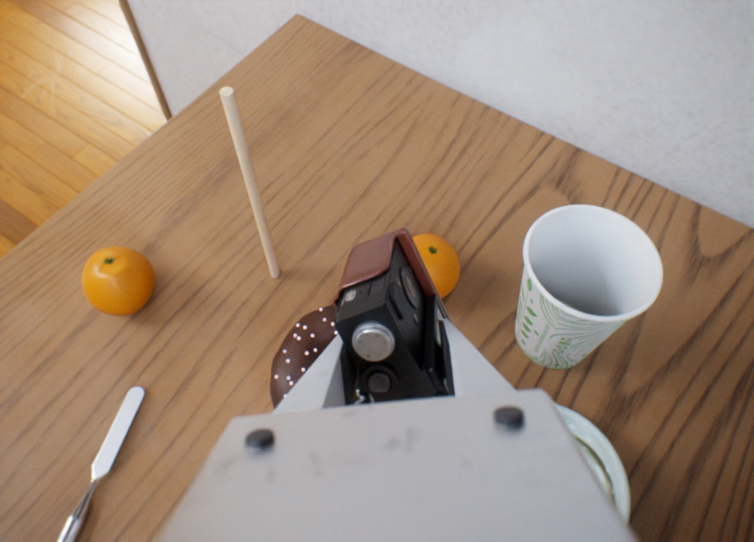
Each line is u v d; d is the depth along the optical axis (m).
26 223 1.445
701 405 0.445
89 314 0.485
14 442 0.432
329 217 0.535
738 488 0.416
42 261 0.512
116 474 0.420
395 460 0.116
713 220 0.532
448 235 0.524
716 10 0.443
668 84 0.503
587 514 0.095
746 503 0.411
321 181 0.557
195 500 0.111
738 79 0.467
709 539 0.399
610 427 0.437
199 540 0.099
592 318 0.363
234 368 0.460
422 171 0.563
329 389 0.192
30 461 0.425
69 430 0.436
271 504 0.107
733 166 0.520
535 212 0.537
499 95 0.617
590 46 0.520
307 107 0.608
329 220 0.533
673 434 0.434
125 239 0.523
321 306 0.488
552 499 0.099
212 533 0.100
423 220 0.533
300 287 0.497
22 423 0.439
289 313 0.484
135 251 0.474
